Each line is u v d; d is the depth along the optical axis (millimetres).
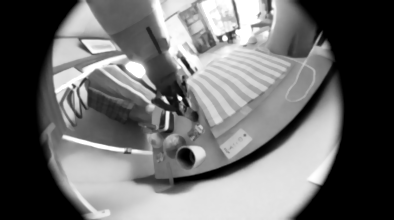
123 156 439
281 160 57
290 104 106
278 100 133
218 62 354
